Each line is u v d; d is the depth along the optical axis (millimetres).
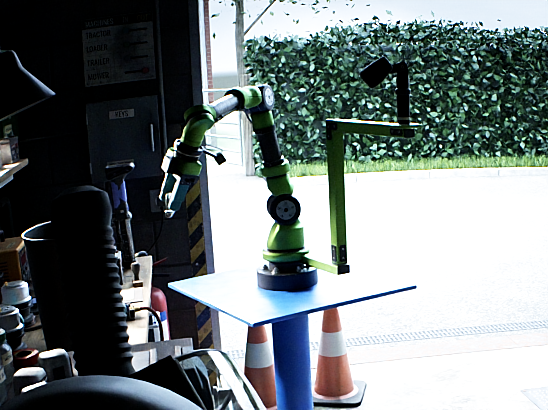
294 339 2289
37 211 3170
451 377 3698
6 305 1971
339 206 2012
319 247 6235
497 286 5064
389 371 3796
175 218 3302
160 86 3047
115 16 2896
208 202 3494
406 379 3698
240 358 4051
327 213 7557
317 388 3509
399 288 2178
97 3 2871
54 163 3106
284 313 2014
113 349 410
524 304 4699
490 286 5068
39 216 3180
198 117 1751
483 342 4102
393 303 4794
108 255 412
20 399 254
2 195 3113
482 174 9587
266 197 8612
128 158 3092
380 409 3409
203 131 1786
